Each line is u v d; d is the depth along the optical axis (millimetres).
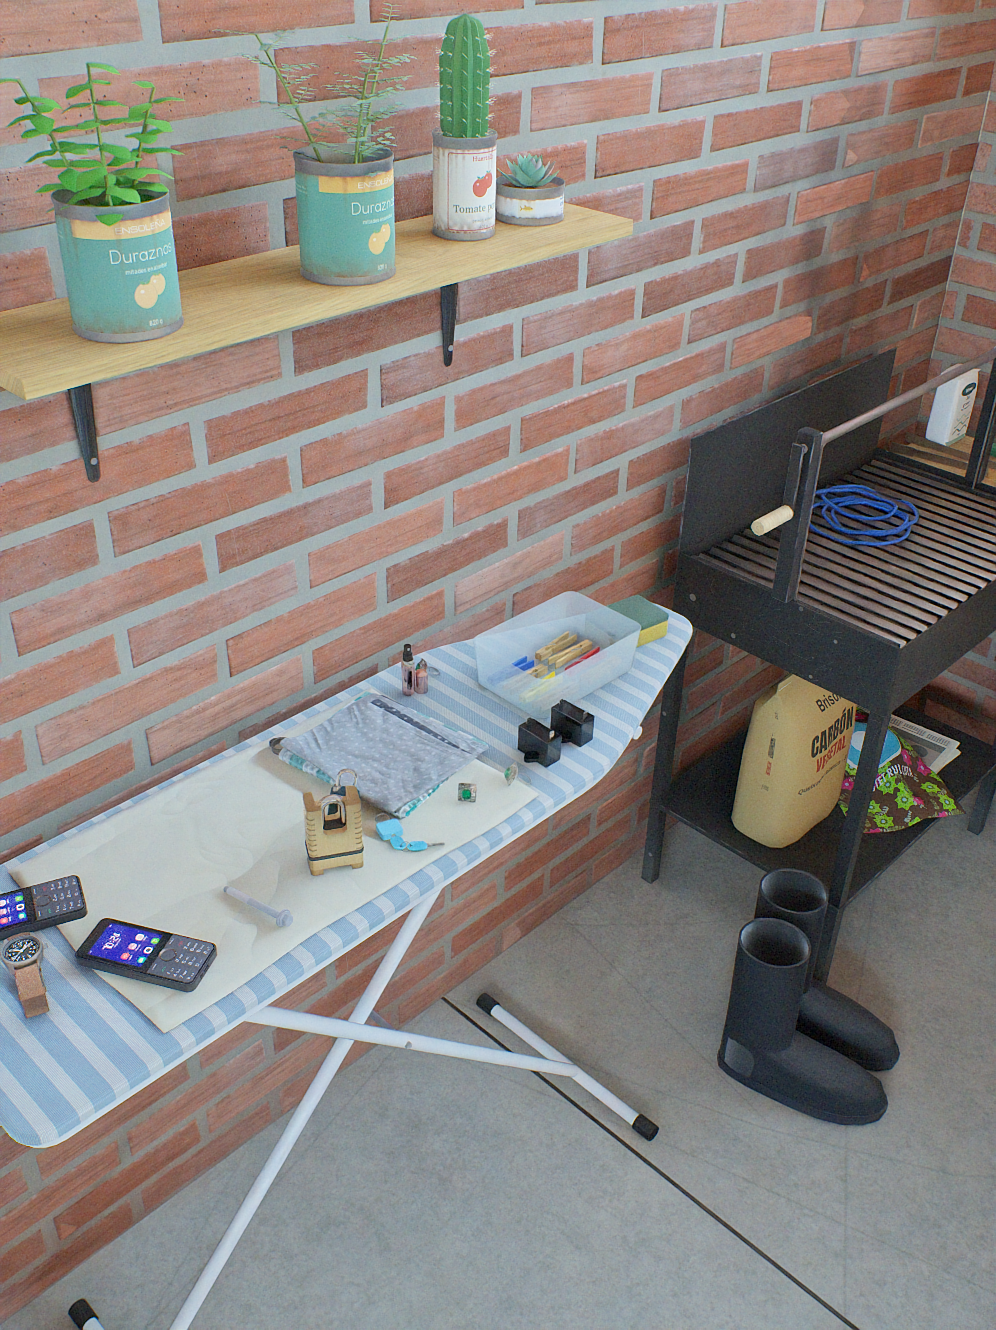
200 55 1233
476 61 1335
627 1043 2231
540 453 1870
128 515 1387
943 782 2529
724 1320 1815
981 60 2342
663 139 1777
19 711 1388
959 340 2643
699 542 2201
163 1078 1825
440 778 1440
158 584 1457
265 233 1368
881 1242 1922
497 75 1513
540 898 2427
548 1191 1983
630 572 2183
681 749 2603
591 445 1948
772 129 1957
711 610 2162
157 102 1100
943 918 2506
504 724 1567
